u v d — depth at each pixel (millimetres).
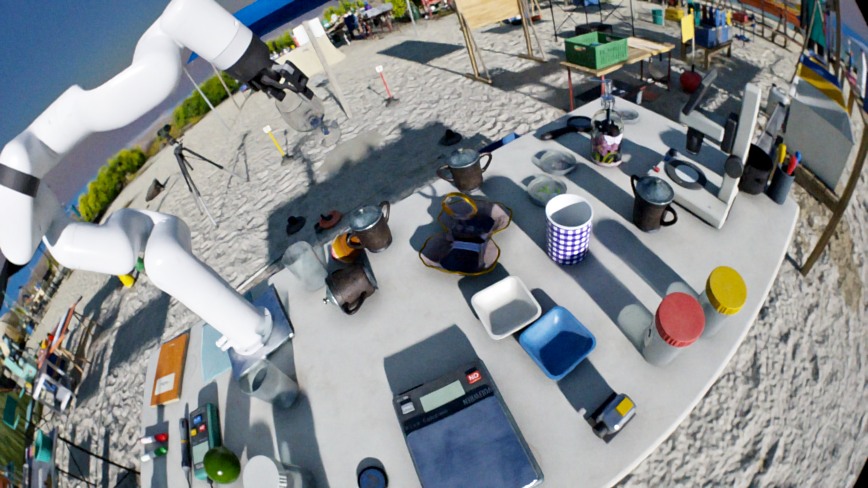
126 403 1613
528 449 314
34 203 229
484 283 547
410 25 8339
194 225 3239
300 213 2412
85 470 1174
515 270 542
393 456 390
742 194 415
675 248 432
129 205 7157
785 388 448
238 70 371
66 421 1678
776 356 555
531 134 810
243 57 357
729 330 296
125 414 1535
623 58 1586
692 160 536
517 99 2543
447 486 305
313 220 2275
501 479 290
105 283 3622
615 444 291
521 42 3816
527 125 2195
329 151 3063
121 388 1752
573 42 1628
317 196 2501
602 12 4412
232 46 332
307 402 495
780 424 381
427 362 482
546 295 486
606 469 274
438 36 5640
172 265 430
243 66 369
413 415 395
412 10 8436
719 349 290
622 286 438
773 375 524
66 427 1610
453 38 5099
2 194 147
